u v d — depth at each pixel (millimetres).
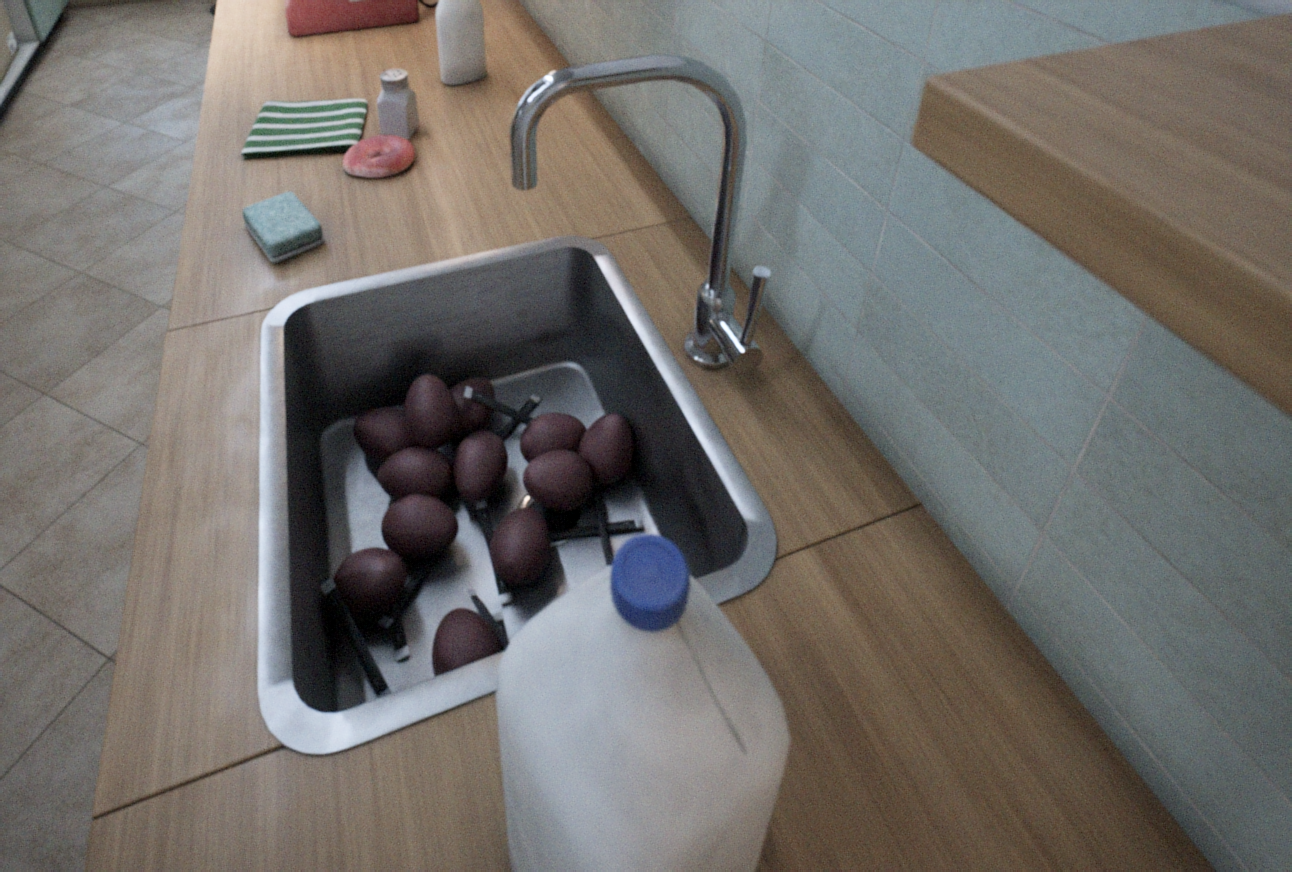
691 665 305
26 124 2979
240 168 1077
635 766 293
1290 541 379
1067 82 248
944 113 247
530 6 1585
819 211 718
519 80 1328
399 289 875
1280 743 399
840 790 474
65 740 1245
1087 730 503
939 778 480
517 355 978
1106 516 476
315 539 737
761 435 700
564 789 304
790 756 489
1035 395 514
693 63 611
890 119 606
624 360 855
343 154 1112
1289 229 181
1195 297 182
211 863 442
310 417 873
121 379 1892
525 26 1541
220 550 602
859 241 668
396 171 1061
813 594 577
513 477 864
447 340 929
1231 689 419
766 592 578
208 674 526
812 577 588
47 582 1463
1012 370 529
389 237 946
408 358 920
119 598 1439
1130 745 485
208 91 1280
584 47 1295
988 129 232
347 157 1069
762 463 674
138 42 3672
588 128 1186
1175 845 453
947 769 484
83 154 2794
